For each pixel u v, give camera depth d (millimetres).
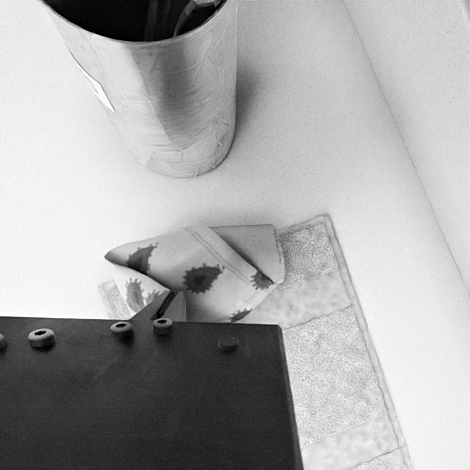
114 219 280
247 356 88
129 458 56
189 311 243
